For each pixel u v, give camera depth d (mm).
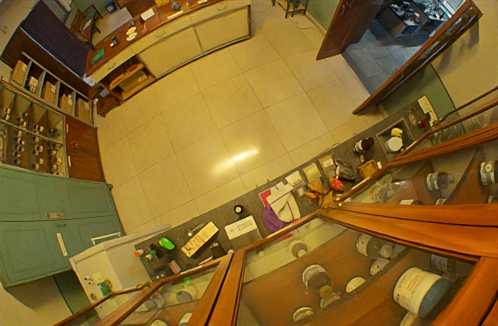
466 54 637
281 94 2287
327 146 2191
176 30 1646
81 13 2019
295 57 2383
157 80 2324
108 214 1767
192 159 2156
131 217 2038
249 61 2363
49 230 799
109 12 2627
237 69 2340
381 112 2247
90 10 2239
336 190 1220
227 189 2109
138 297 503
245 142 2189
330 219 561
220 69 2341
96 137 2108
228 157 2162
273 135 2205
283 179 1229
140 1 1944
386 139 1430
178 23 1565
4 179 397
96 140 2090
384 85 1484
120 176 2115
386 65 2423
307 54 2397
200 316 286
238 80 2315
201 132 2206
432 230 184
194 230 1158
